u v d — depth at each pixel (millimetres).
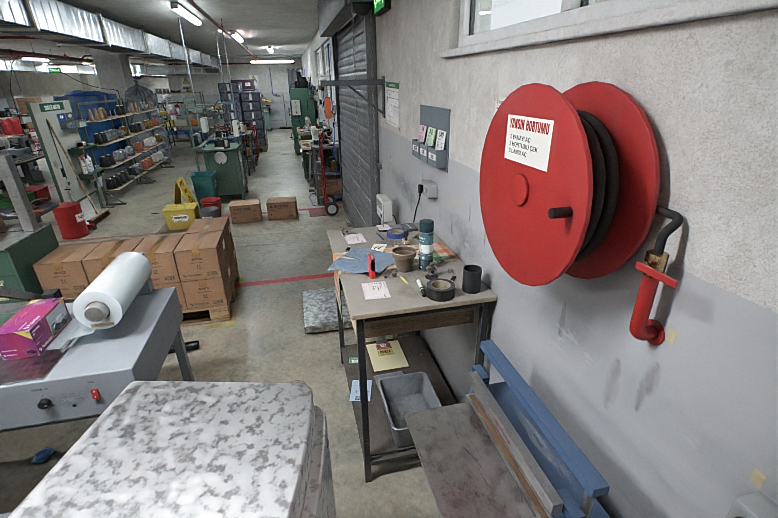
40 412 1449
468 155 1795
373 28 3239
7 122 12630
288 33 8373
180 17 6078
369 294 1697
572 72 1092
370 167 3677
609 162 888
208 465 928
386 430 2072
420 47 2257
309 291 3576
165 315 1855
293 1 5074
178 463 935
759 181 680
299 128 8438
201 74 15750
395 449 1965
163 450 969
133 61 16658
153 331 1694
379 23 3109
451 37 1864
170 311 1927
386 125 3250
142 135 9582
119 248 3089
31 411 1440
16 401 1413
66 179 5561
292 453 953
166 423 1046
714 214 760
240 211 5584
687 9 737
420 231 1822
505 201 1125
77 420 2152
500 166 1131
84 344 1599
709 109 748
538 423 1036
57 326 1653
